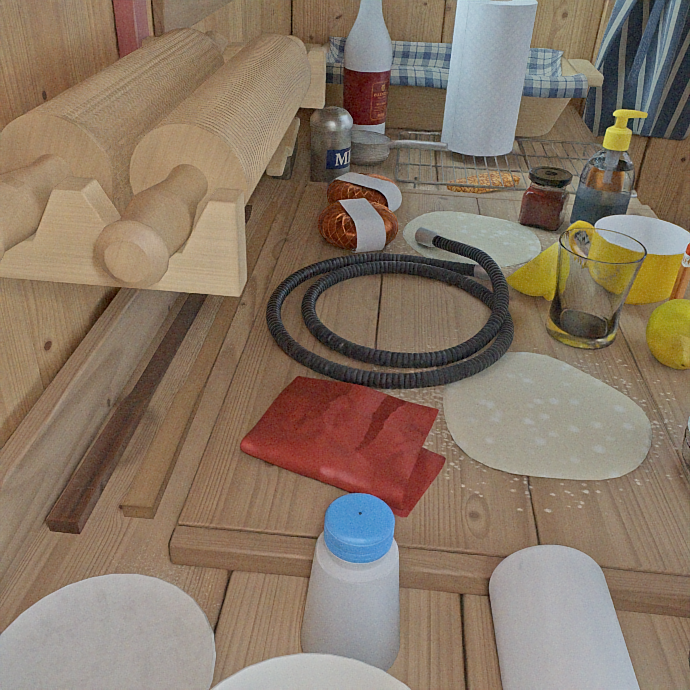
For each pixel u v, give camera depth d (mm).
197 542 476
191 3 805
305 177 1135
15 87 482
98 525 514
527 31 1110
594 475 542
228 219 334
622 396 630
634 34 1527
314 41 1597
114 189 394
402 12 1549
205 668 411
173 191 337
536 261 744
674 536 498
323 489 522
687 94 1574
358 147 1164
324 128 1056
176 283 355
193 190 360
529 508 515
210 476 529
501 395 623
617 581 463
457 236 905
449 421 590
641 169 1688
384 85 1205
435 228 924
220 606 465
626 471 549
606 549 486
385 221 851
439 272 796
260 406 602
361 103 1210
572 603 390
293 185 1103
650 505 523
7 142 380
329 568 388
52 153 381
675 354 642
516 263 848
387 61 1185
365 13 1154
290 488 522
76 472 542
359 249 842
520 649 382
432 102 1330
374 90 1199
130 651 424
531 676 365
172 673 414
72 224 343
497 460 552
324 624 404
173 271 351
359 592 384
